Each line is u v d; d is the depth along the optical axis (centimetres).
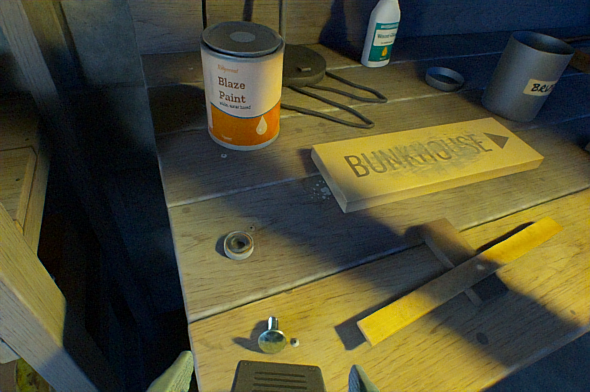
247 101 42.5
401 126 56.0
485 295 33.2
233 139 46.1
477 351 30.4
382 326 29.4
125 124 74.2
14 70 60.2
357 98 60.3
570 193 48.8
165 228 97.8
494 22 95.2
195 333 29.0
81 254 75.6
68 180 77.7
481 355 30.2
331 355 28.9
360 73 68.7
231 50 38.9
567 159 54.2
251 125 44.9
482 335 31.6
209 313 30.6
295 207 40.6
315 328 30.4
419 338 30.7
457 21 89.7
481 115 61.5
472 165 47.0
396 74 70.2
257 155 46.8
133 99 71.5
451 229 39.0
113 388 54.7
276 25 71.2
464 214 42.8
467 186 46.8
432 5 83.5
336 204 41.7
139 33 62.0
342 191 40.6
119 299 109.0
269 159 46.5
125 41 64.3
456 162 47.0
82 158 66.3
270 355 28.4
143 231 95.7
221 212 38.9
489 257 36.1
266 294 32.5
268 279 33.4
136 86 70.3
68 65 63.0
